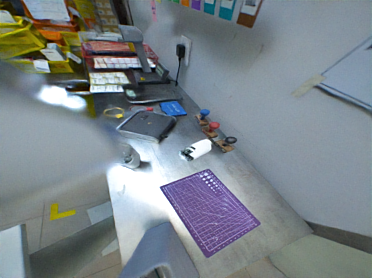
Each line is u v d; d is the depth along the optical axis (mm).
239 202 279
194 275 178
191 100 516
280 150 259
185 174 311
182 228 241
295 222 268
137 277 104
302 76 178
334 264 431
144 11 602
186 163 330
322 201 226
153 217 247
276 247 238
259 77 235
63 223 865
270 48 199
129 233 228
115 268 758
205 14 286
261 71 227
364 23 121
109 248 803
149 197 269
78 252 367
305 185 242
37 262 287
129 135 340
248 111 291
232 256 223
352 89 142
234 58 266
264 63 216
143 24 693
